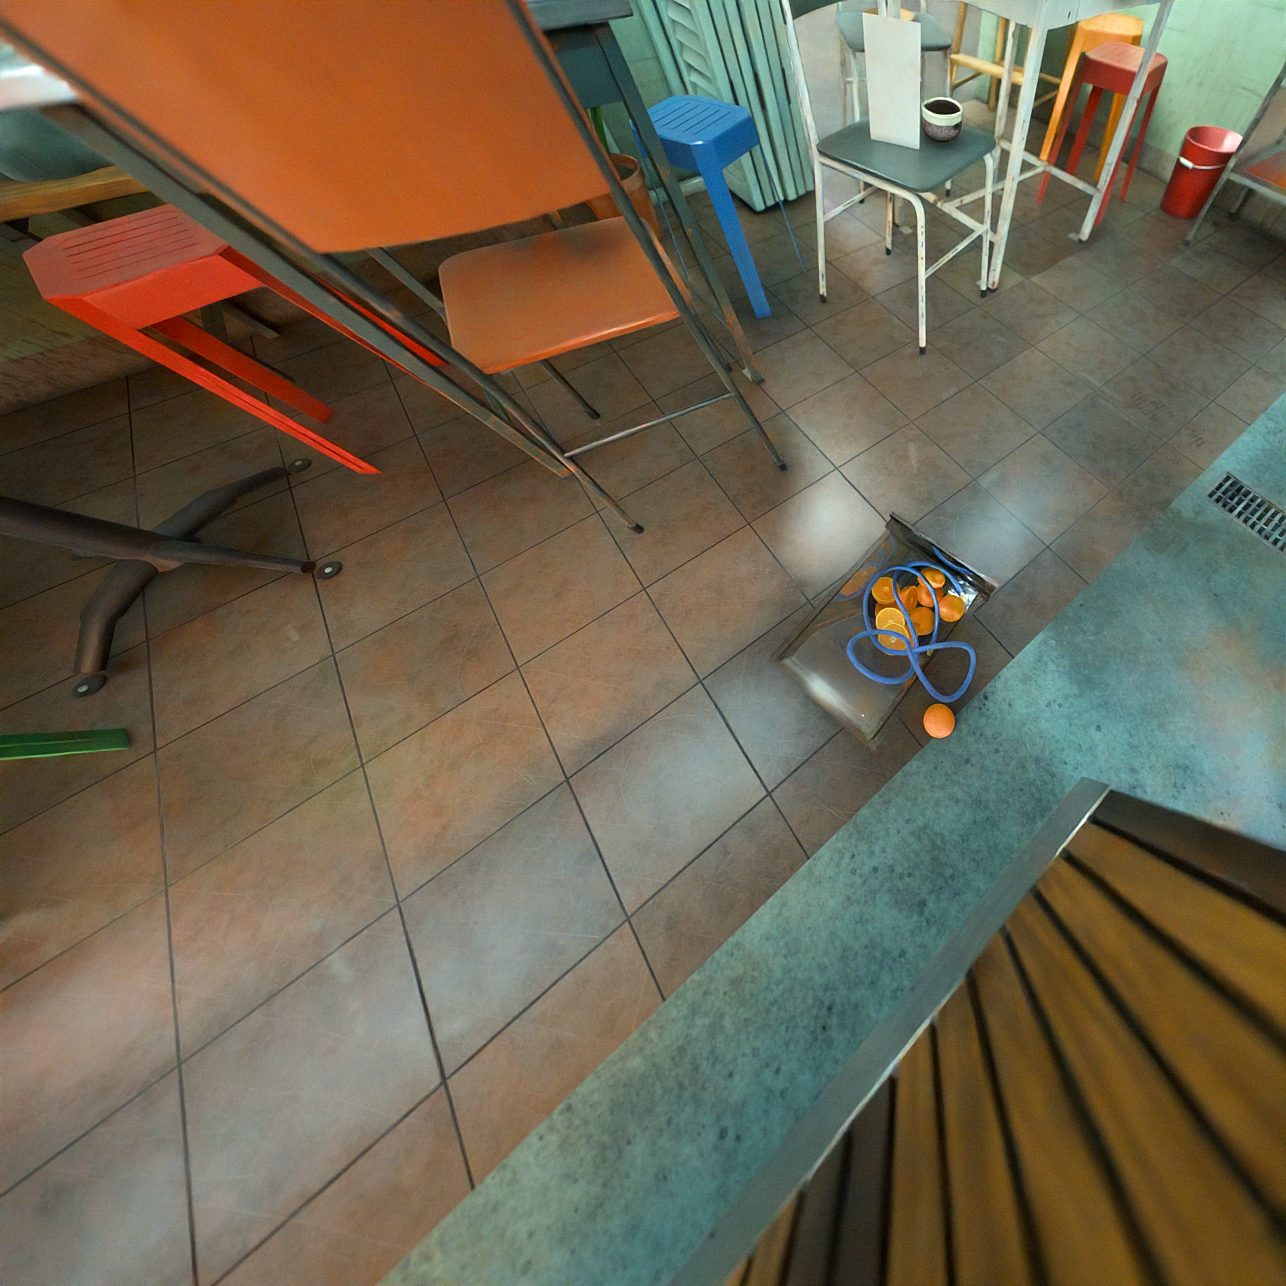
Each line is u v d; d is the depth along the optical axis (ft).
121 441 3.500
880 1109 1.343
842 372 4.273
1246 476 3.893
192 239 2.479
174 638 2.815
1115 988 1.050
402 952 2.170
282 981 2.101
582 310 2.355
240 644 2.817
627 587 3.125
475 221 1.586
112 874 2.256
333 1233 1.768
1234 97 5.432
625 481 3.551
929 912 2.342
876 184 3.365
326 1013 2.058
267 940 2.167
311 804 2.436
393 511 3.321
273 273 1.896
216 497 3.045
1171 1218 0.648
